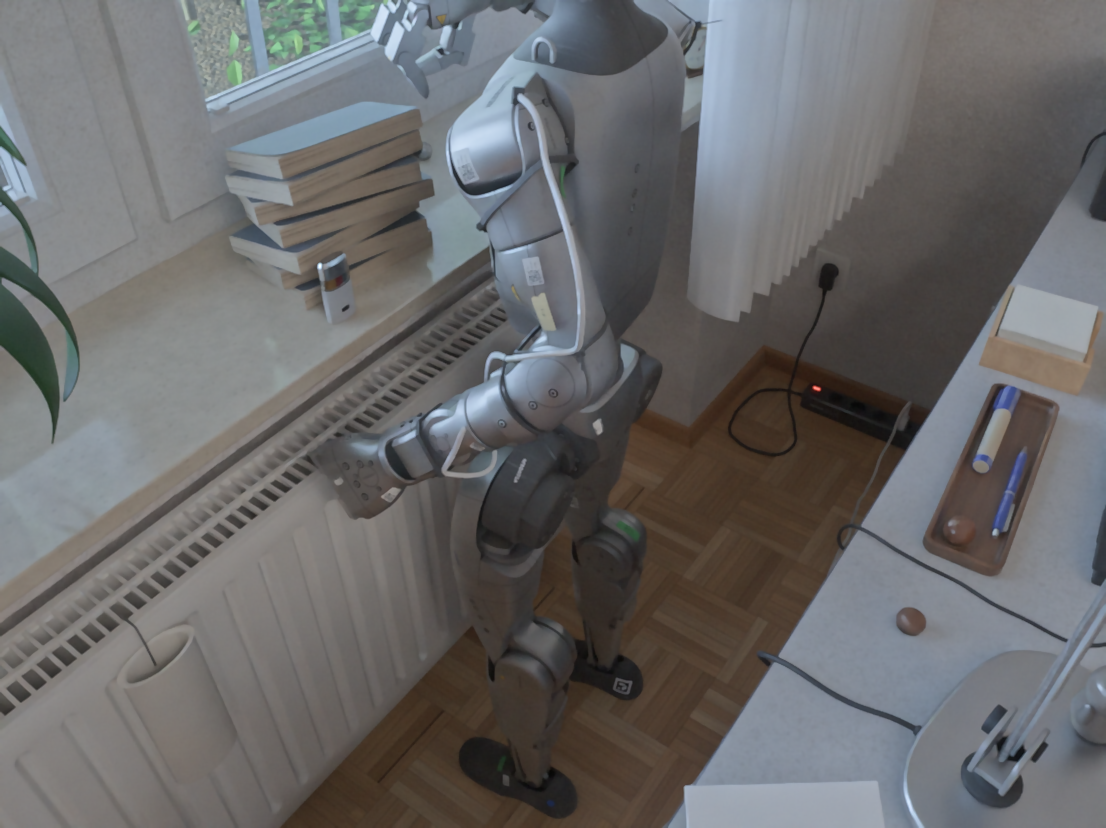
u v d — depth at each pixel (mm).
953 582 830
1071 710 699
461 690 1614
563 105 744
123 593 952
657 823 1437
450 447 854
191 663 950
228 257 1080
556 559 1829
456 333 1272
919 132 1762
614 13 761
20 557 748
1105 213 1285
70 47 870
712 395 2099
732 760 707
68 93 886
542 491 998
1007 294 1094
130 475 817
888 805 679
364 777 1496
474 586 1126
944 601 815
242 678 1095
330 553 1144
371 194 997
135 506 807
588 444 1024
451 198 1178
